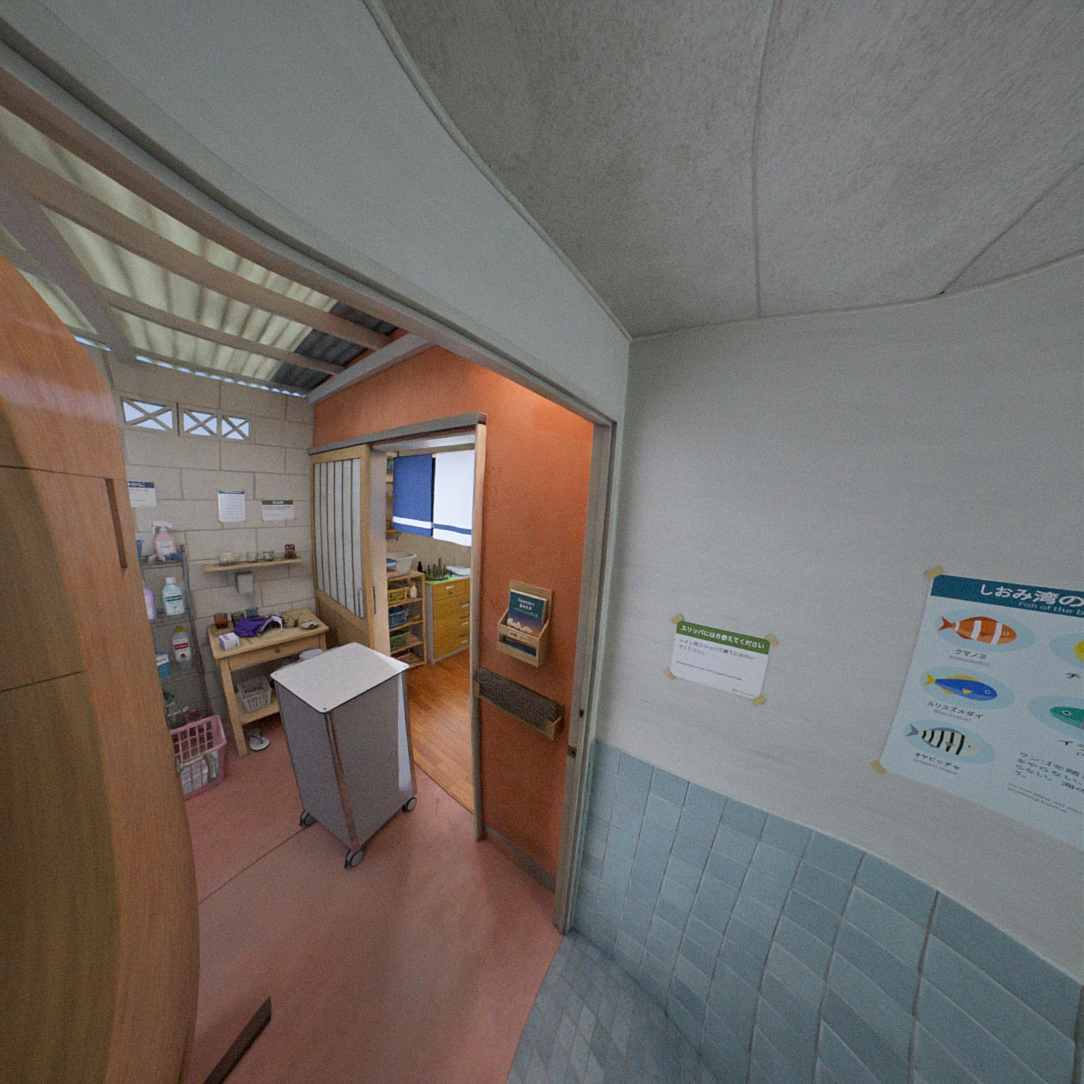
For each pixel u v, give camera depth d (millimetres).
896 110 248
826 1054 600
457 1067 733
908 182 292
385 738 1297
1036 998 446
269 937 911
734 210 347
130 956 241
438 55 231
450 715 2276
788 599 609
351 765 1131
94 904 204
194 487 1590
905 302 444
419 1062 737
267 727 1827
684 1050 774
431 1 212
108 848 202
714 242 408
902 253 365
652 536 760
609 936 925
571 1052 757
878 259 379
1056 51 239
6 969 191
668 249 436
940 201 307
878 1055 554
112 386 1299
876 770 522
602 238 428
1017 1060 468
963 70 237
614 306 611
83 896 200
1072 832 408
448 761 1836
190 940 569
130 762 249
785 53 221
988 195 305
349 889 1053
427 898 1068
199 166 157
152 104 148
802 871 595
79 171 696
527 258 411
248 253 205
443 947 925
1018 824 429
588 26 213
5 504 159
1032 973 443
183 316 1145
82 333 1256
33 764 177
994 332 400
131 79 147
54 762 181
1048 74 246
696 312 598
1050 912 429
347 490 1771
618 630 831
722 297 537
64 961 203
